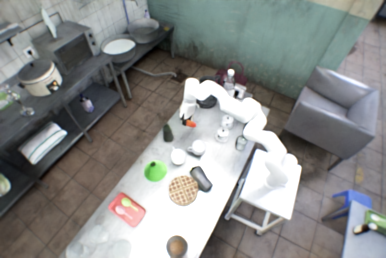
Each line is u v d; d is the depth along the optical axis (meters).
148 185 1.235
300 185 2.097
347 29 1.873
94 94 2.579
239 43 2.686
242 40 2.631
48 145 2.039
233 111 1.072
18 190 1.835
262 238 1.806
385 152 2.317
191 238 1.062
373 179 2.118
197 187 1.190
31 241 1.770
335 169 2.197
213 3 2.470
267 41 2.461
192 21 2.816
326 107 2.074
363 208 1.470
